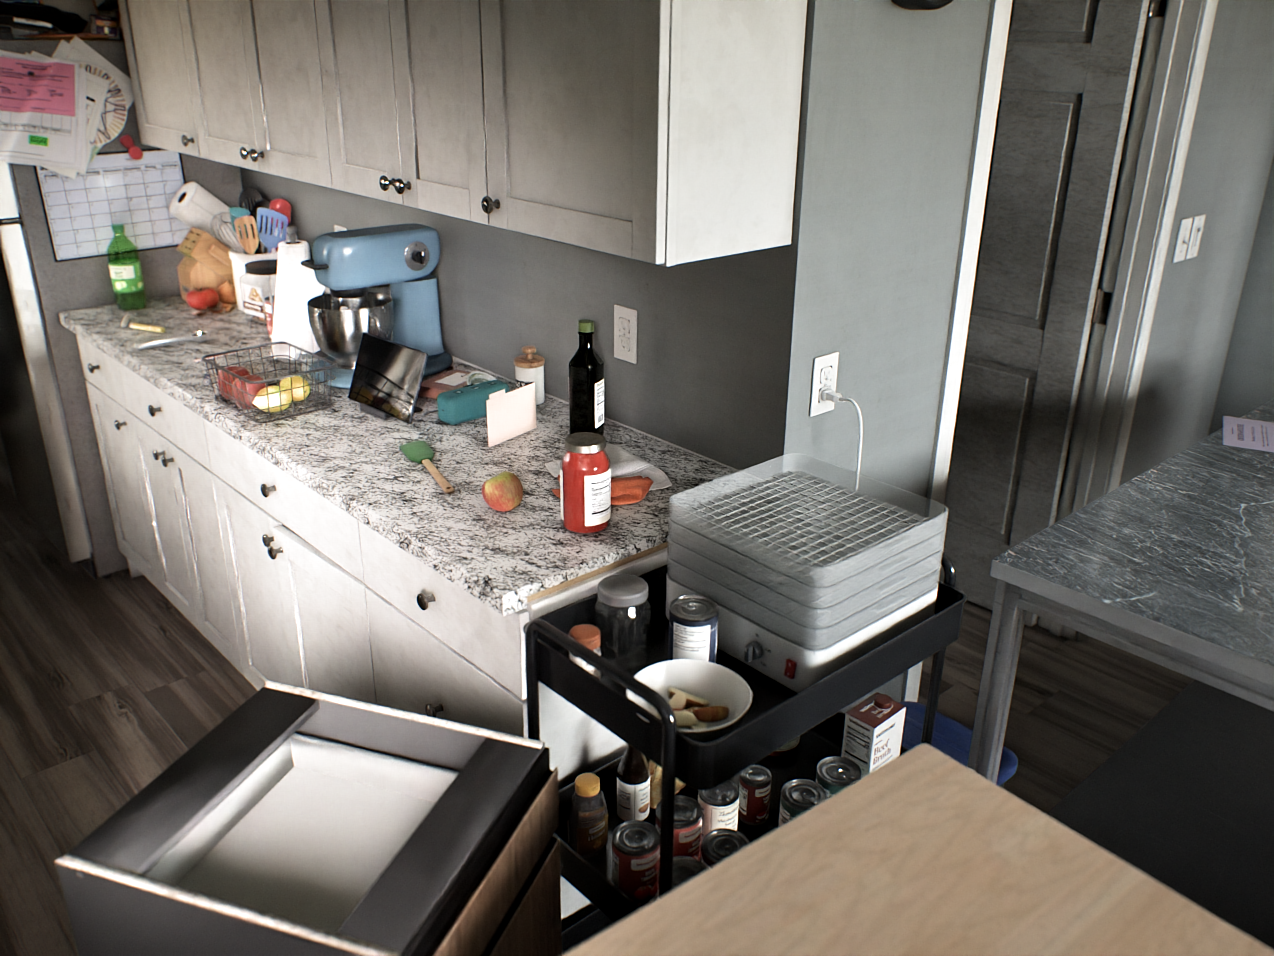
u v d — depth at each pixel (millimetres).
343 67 2233
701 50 1598
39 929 2199
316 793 1532
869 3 1793
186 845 1376
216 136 2809
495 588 1661
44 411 3270
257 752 1437
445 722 1503
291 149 2507
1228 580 1733
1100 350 2993
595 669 1574
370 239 2499
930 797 1240
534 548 1789
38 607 3404
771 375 1984
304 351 2503
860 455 2009
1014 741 2820
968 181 2143
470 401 2336
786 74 1733
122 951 1269
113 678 3041
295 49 2368
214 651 3178
